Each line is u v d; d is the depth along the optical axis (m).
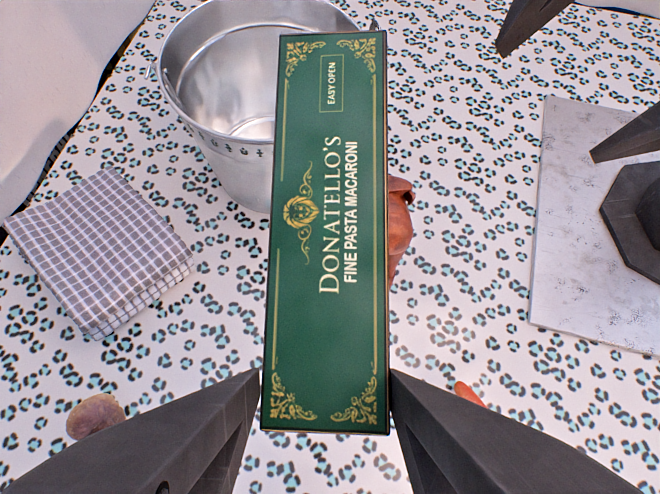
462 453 0.083
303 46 0.162
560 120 0.716
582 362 0.565
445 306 0.592
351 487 0.501
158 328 0.571
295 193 0.150
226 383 0.122
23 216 0.552
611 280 0.603
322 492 0.498
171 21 0.803
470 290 0.602
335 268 0.144
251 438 0.520
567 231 0.633
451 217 0.648
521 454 0.080
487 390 0.548
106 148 0.685
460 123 0.721
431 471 0.111
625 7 0.840
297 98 0.158
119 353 0.557
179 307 0.583
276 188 0.151
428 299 0.595
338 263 0.144
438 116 0.726
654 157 0.690
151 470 0.074
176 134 0.699
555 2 0.175
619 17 0.832
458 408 0.103
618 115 0.723
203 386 0.543
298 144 0.154
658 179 0.633
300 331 0.140
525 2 0.168
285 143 0.155
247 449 0.515
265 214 0.643
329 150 0.153
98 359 0.553
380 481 0.504
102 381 0.543
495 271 0.614
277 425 0.135
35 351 0.556
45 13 0.596
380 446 0.519
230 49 0.605
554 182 0.667
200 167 0.675
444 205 0.656
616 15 0.834
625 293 0.596
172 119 0.712
